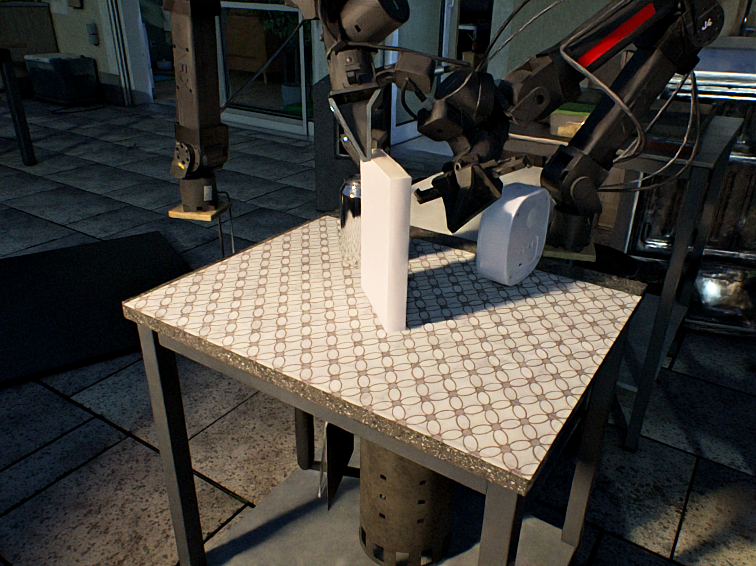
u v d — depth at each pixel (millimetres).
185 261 2631
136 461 1578
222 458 1594
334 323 741
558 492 1520
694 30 824
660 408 1838
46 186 3595
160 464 1570
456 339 715
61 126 5018
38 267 2539
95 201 3384
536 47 3611
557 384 639
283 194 3587
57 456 1588
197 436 1667
